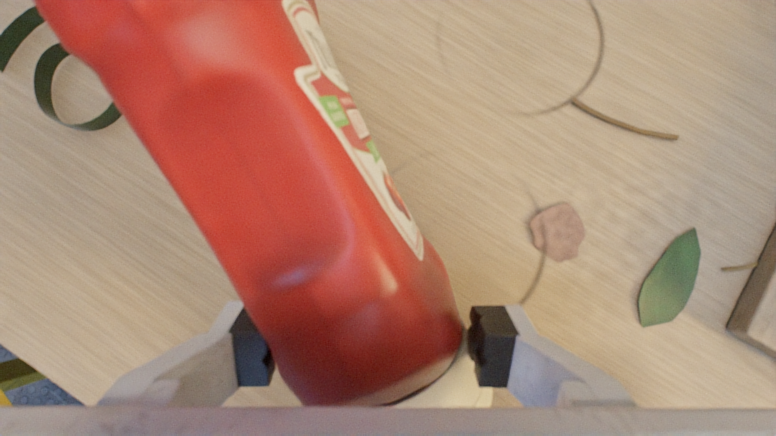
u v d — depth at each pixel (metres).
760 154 0.174
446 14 0.185
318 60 0.092
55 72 0.183
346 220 0.083
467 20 0.185
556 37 0.183
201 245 0.171
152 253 0.170
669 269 0.166
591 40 0.183
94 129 0.177
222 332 0.098
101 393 0.162
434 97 0.179
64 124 0.170
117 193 0.174
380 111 0.179
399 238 0.096
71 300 0.168
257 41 0.074
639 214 0.171
